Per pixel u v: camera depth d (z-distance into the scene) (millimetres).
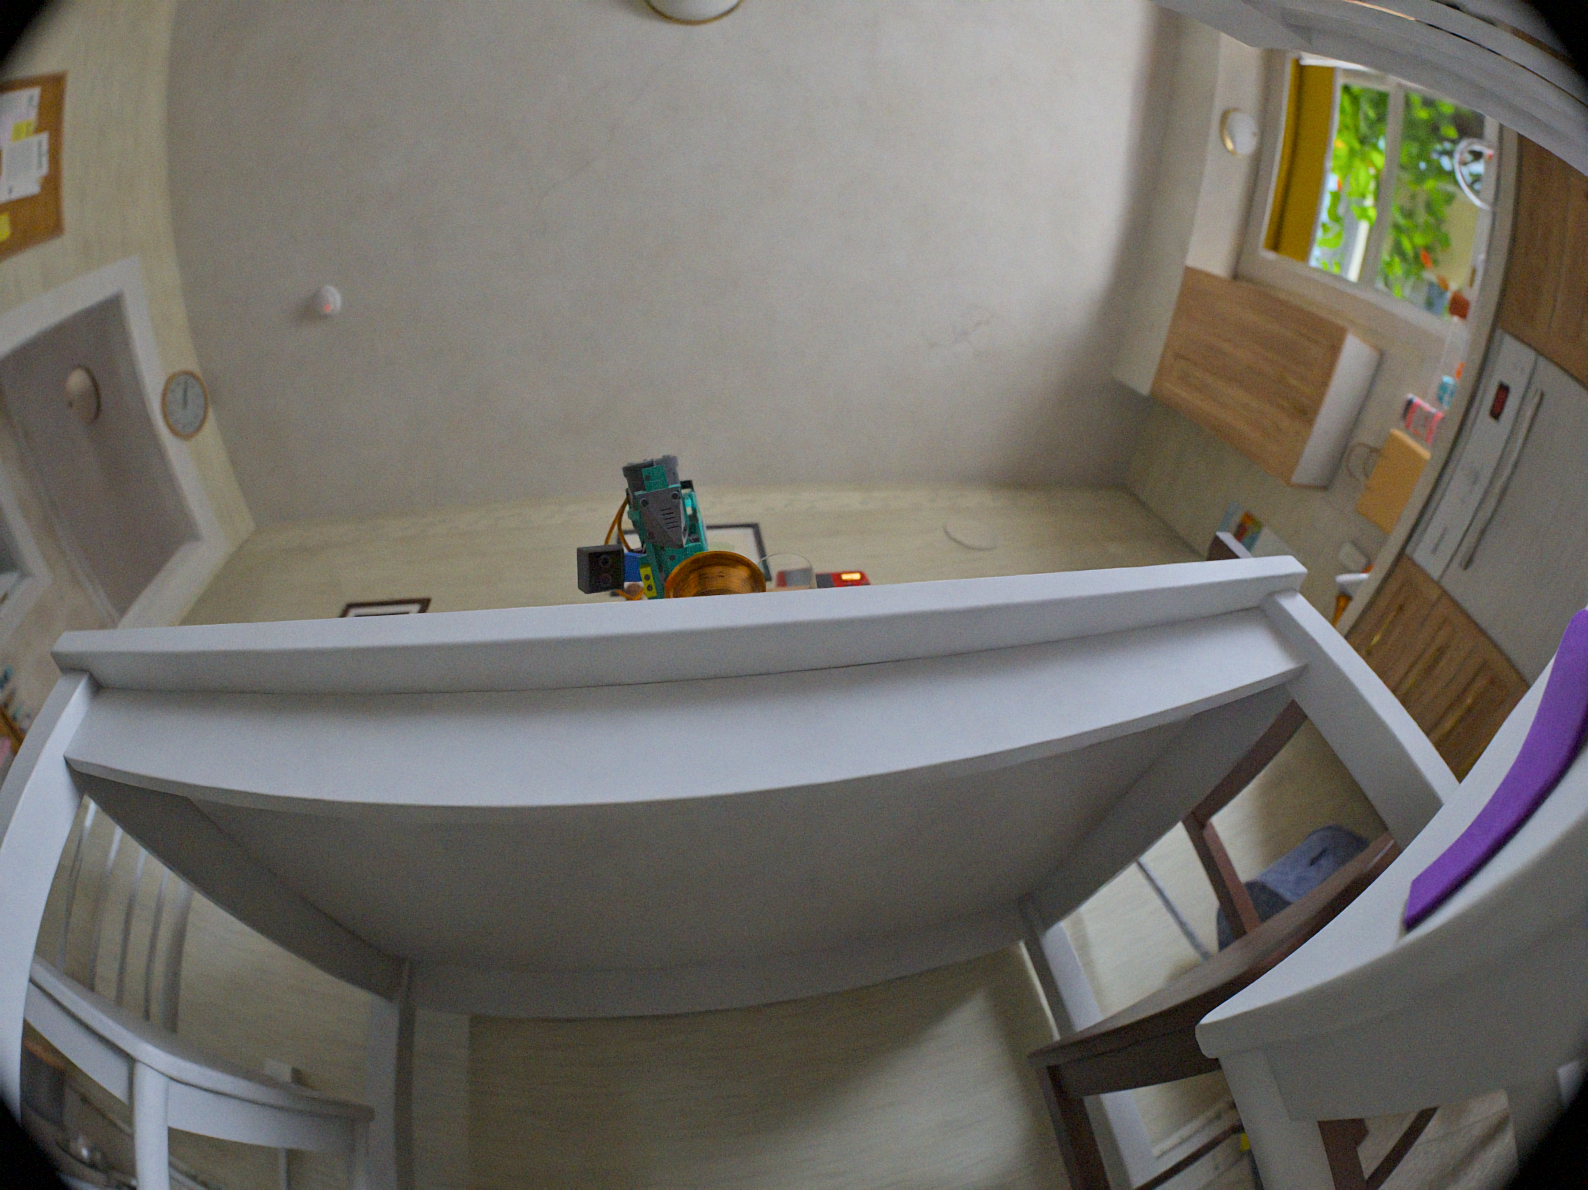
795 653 323
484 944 594
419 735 265
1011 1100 610
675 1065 661
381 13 785
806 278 1697
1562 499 317
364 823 371
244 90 730
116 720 204
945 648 347
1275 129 1113
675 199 1458
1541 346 300
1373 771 277
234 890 348
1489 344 445
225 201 953
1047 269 1778
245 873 376
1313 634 359
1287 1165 76
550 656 290
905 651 341
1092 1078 371
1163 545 2071
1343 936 126
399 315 1457
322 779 228
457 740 267
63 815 141
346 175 1103
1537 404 335
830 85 1291
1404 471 939
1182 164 1398
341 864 417
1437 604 687
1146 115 1375
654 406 1885
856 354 1900
